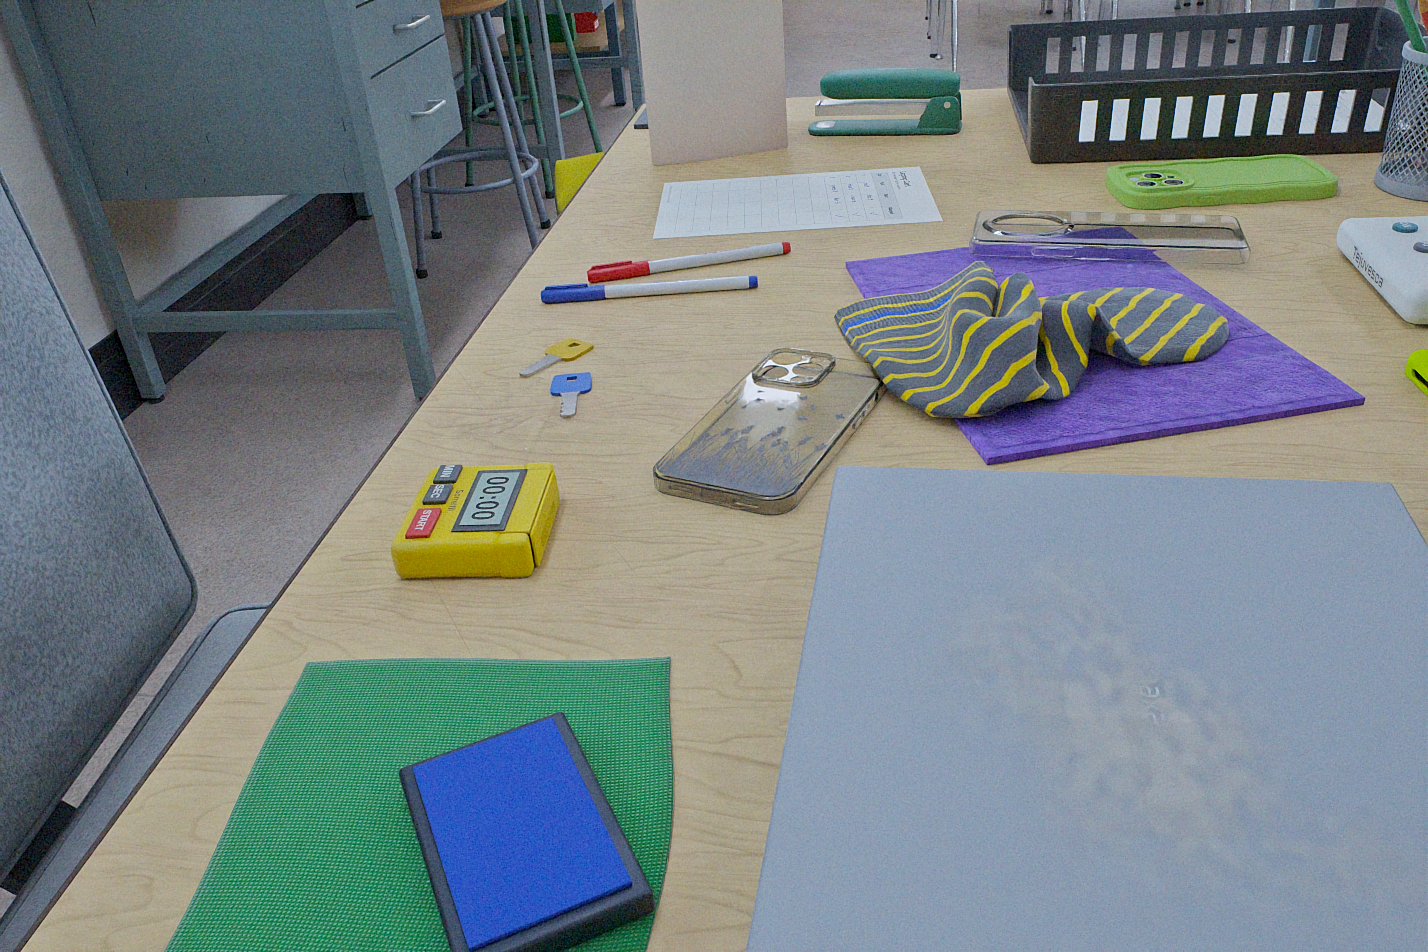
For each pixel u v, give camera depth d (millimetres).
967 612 432
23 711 753
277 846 386
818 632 429
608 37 4275
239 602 1798
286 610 503
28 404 791
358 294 2900
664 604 487
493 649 469
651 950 343
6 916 736
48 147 2189
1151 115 1047
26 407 790
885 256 811
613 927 346
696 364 684
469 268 3002
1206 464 549
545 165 3429
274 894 369
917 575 454
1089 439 567
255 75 2081
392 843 384
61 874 747
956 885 328
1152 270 743
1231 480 495
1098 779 358
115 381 2360
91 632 823
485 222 3317
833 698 398
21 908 736
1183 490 491
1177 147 942
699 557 514
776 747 410
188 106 2128
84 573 821
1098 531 470
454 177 3736
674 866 369
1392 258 682
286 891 370
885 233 851
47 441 806
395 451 619
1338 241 746
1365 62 1115
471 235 3227
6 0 2029
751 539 523
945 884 329
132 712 1593
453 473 550
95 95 2141
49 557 787
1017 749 371
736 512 543
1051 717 382
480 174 3744
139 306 2387
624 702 434
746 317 738
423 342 2288
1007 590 442
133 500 891
